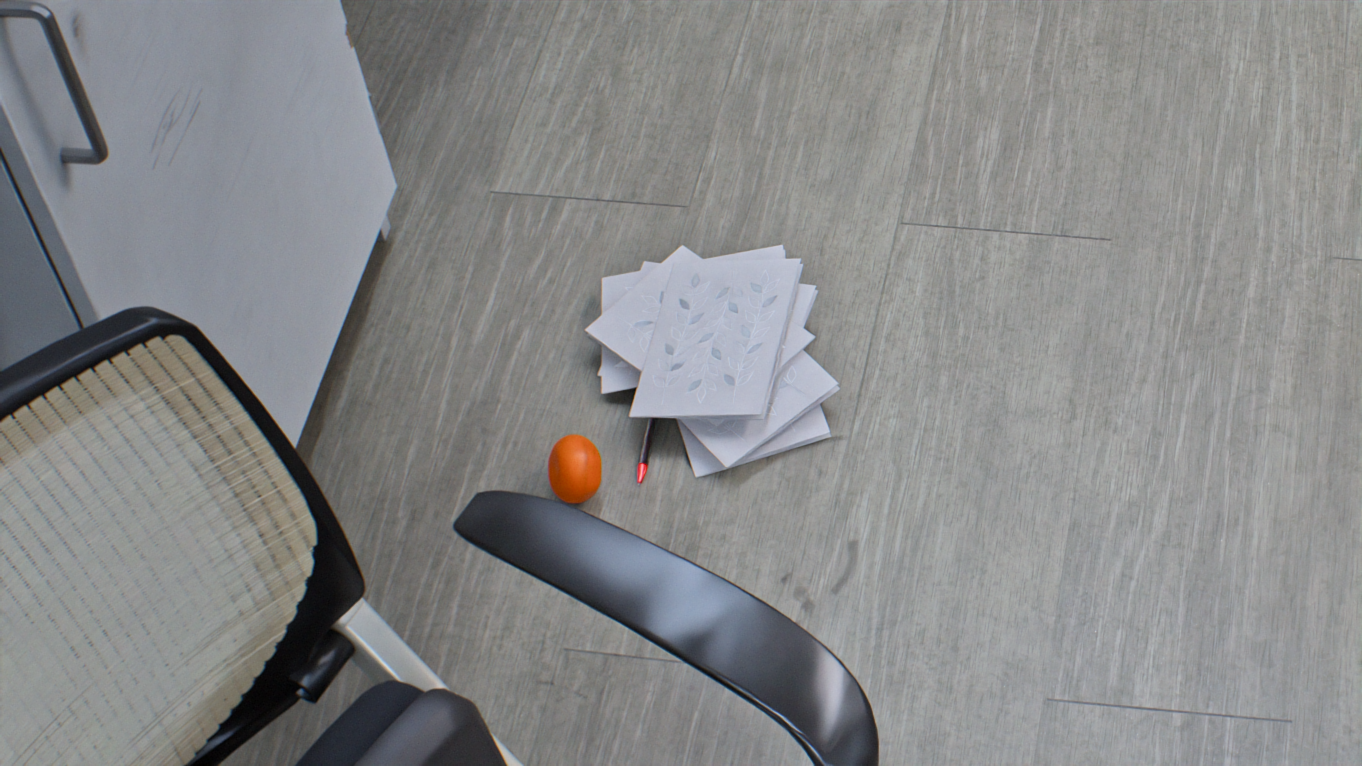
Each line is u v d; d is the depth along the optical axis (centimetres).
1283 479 197.1
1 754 102.6
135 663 108.5
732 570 191.3
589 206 215.9
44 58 145.1
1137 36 229.5
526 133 221.7
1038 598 189.8
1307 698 184.1
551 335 206.4
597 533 118.5
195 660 111.9
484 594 189.7
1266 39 229.3
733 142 220.8
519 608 188.9
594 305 208.6
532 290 209.6
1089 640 187.4
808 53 228.1
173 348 101.4
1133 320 207.6
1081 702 183.9
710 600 116.9
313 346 193.7
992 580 190.9
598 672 185.2
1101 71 226.5
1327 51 228.3
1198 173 218.4
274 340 185.7
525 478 196.9
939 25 230.5
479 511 119.1
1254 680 185.2
